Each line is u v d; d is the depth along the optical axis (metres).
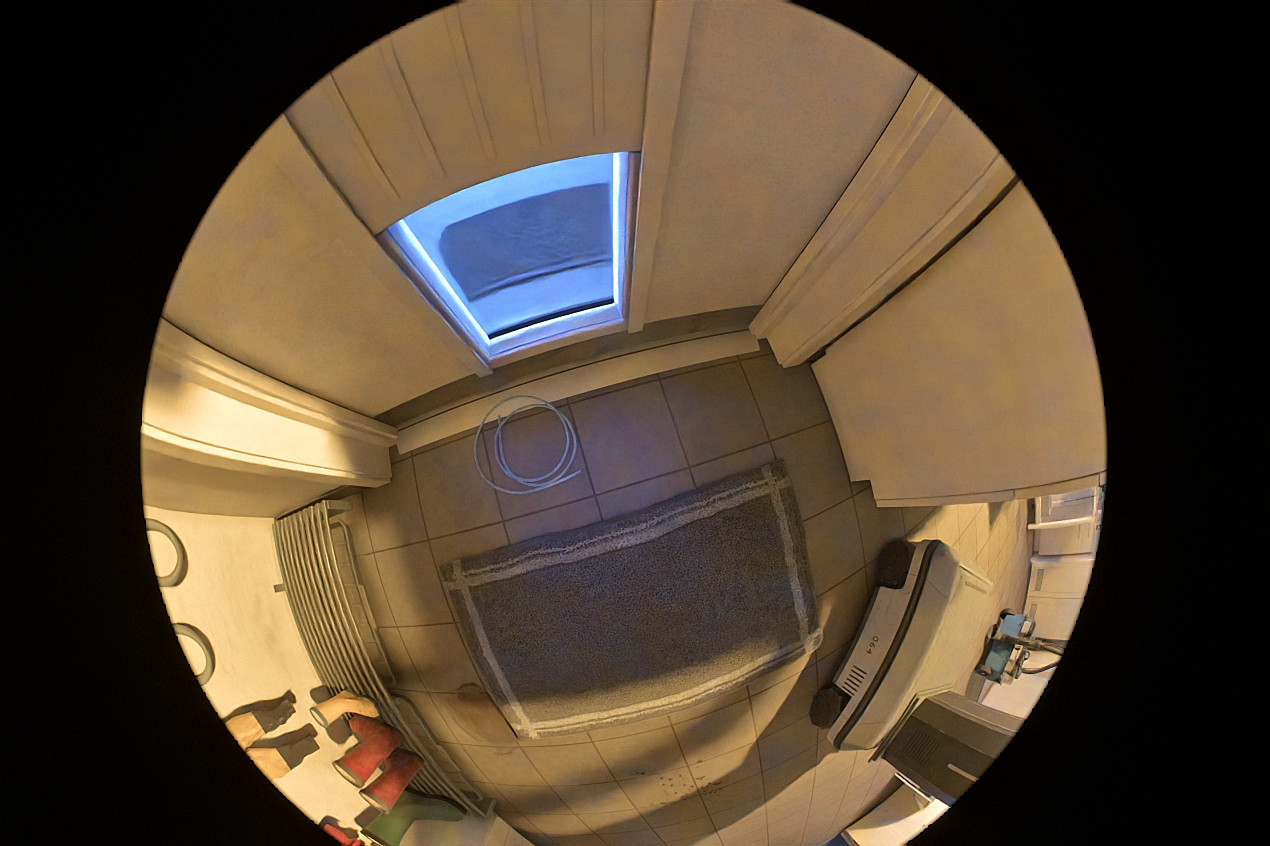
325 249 0.138
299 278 0.141
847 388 0.542
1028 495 0.126
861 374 0.486
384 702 0.391
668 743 0.494
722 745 0.491
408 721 0.461
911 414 0.380
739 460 0.603
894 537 0.582
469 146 0.122
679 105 0.130
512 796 0.431
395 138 0.078
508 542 0.566
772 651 0.527
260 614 0.274
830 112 0.101
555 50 0.054
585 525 0.576
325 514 0.459
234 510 0.268
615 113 0.128
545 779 0.457
